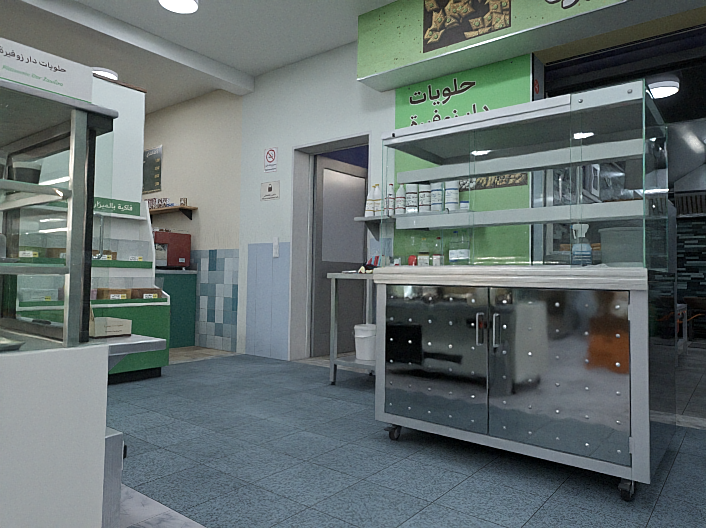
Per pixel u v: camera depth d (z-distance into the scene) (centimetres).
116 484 142.0
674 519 182.6
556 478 217.4
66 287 130.6
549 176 391.0
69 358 127.8
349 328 572.5
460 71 400.3
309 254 527.3
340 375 434.4
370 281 437.6
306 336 522.4
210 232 593.5
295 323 511.6
